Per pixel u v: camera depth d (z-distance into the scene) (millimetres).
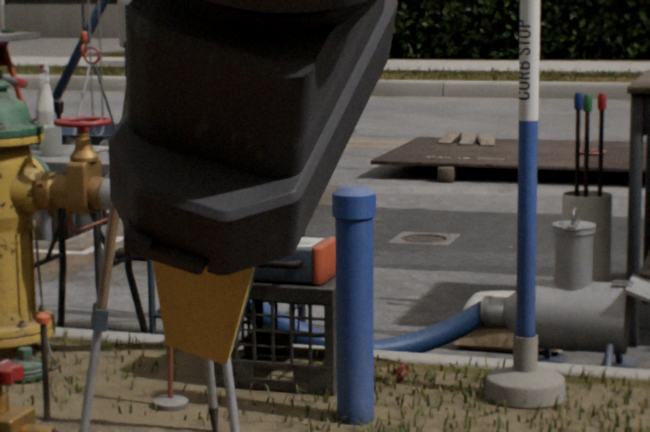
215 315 425
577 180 5033
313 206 400
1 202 3988
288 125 365
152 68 364
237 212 370
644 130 4581
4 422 1316
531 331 3631
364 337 3438
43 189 3979
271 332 3723
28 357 3874
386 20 429
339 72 390
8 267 4039
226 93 361
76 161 3950
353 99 410
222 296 418
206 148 378
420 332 4341
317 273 3684
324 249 3701
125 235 383
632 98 4571
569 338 4224
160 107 373
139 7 361
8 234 4026
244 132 369
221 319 426
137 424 3486
